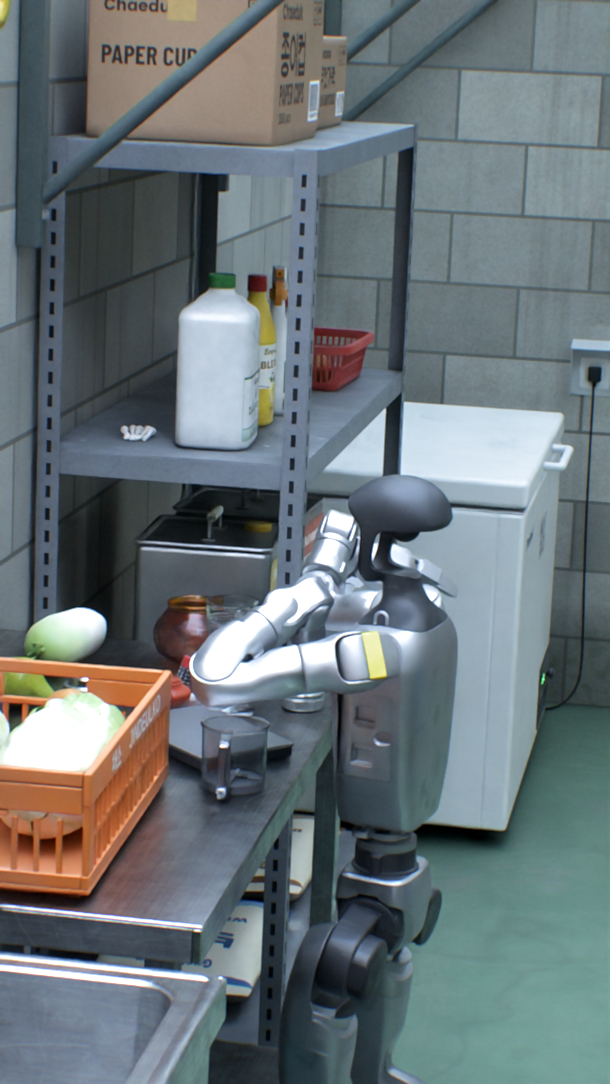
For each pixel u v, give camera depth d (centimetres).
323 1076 345.2
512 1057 478.3
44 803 293.6
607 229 699.4
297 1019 344.2
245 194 606.6
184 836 320.3
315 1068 345.2
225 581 443.9
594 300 703.9
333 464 590.8
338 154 440.6
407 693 336.6
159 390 507.3
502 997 507.5
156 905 295.3
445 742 351.2
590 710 722.4
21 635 418.0
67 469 436.8
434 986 511.7
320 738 366.6
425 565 386.3
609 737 695.9
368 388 522.2
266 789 341.1
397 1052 478.3
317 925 345.6
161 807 331.5
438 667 342.4
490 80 697.2
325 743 371.5
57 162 426.2
